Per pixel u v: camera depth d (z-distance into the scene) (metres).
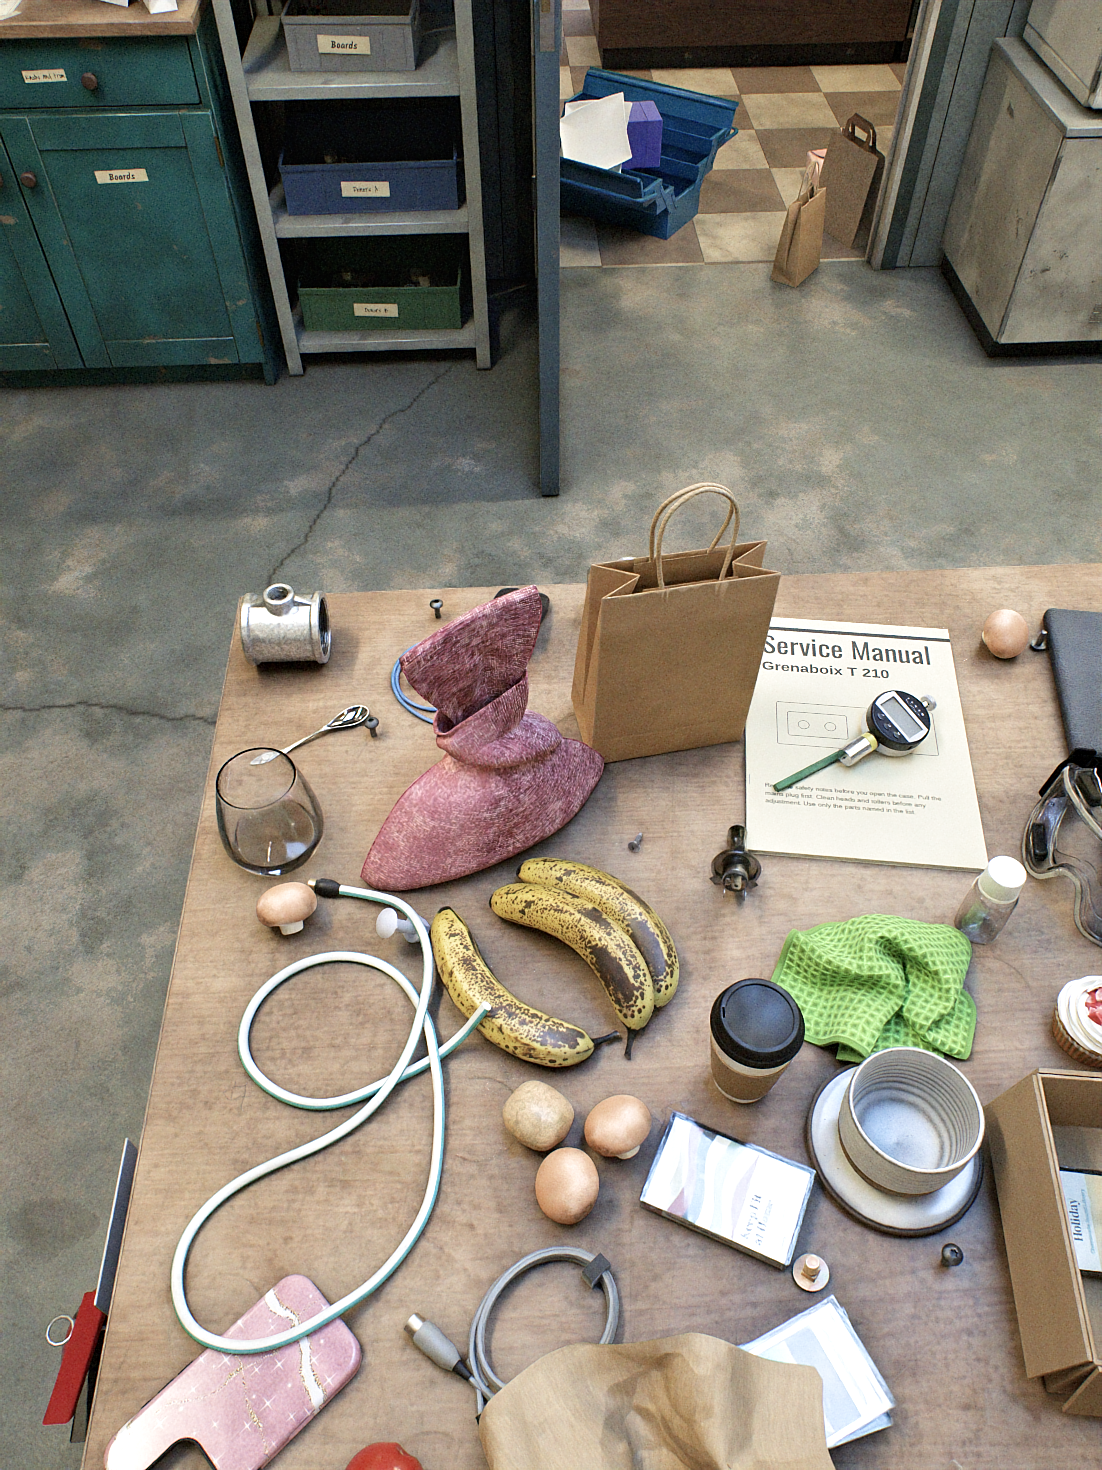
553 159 1.997
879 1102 0.834
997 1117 0.803
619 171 3.201
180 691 2.194
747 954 0.930
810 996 0.903
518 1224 0.794
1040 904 0.960
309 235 2.621
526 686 0.889
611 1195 0.806
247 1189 0.810
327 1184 0.812
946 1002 0.871
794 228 3.087
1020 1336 0.747
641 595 0.889
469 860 0.955
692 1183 0.797
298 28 2.363
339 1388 0.724
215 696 2.186
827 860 0.990
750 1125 0.839
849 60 4.226
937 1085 0.812
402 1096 0.853
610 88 3.547
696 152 3.412
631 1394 0.702
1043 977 0.916
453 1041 0.865
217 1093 0.855
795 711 1.093
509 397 2.834
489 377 2.892
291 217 2.631
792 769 1.047
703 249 3.322
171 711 2.161
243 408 2.806
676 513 2.540
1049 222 2.611
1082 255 2.678
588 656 0.985
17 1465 1.375
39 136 2.361
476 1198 0.805
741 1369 0.686
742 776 1.050
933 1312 0.757
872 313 3.089
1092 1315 0.753
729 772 1.053
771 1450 0.666
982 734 1.082
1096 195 2.567
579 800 1.007
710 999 0.904
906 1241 0.786
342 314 2.836
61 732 2.128
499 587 1.217
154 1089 0.857
